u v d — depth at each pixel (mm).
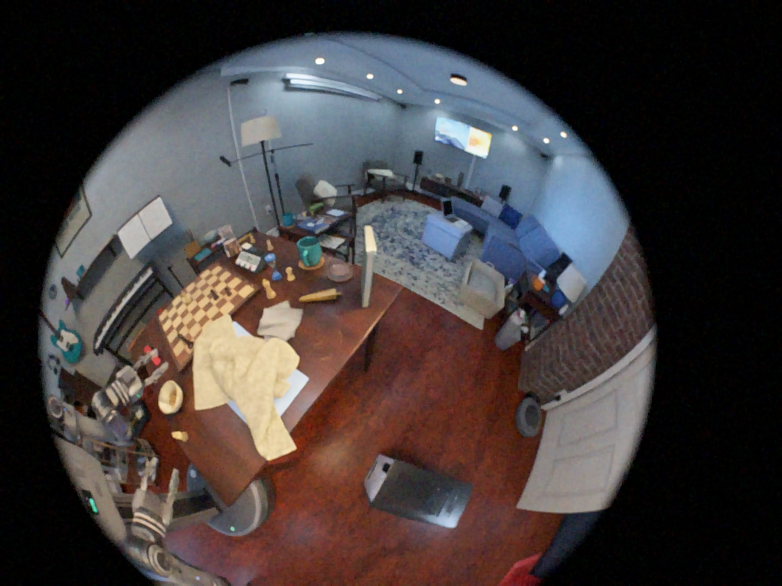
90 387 516
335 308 574
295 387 449
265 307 580
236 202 1431
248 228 1775
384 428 1077
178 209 950
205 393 425
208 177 981
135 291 782
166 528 89
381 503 530
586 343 489
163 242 1007
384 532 731
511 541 457
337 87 833
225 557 502
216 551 514
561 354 735
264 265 675
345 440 1044
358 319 554
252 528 551
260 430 370
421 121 1841
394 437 1047
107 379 809
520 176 1574
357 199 2861
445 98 878
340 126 1539
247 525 553
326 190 1662
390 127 2115
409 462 964
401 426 1080
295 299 595
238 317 563
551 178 863
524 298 1045
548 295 929
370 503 560
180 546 409
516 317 1221
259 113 756
